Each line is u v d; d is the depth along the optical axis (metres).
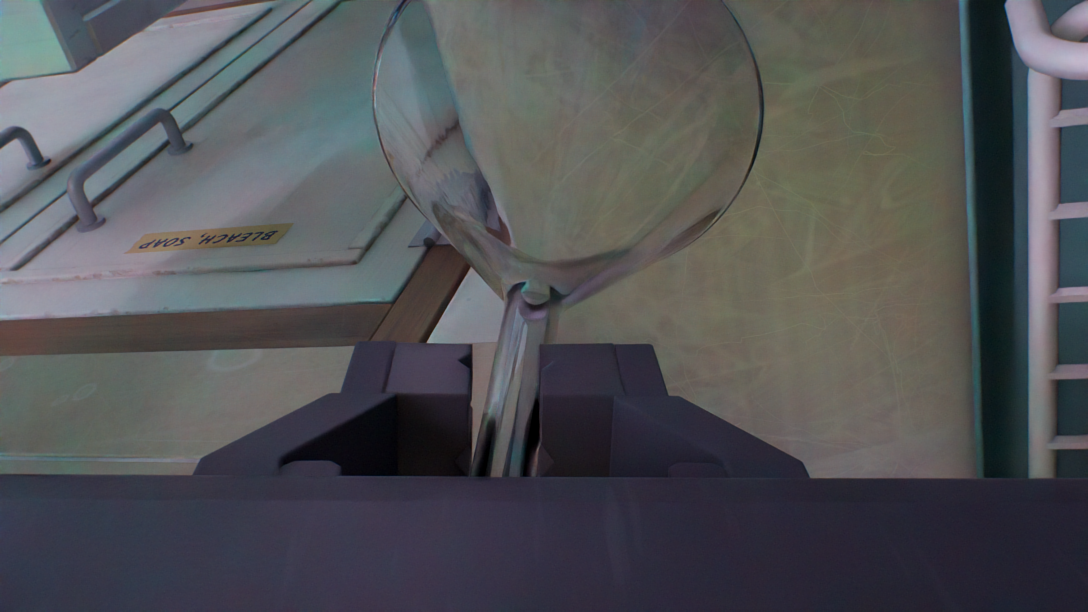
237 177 0.708
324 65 0.879
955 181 0.246
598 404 0.122
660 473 0.116
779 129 0.250
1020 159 0.237
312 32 0.974
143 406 0.394
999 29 0.222
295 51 0.933
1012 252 0.250
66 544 0.076
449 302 0.518
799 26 0.235
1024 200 0.242
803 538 0.080
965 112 0.218
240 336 0.527
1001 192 0.242
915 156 0.245
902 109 0.239
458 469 0.124
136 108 0.886
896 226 0.256
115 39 0.410
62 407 0.406
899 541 0.080
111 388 0.410
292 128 0.766
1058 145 0.202
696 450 0.109
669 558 0.077
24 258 0.663
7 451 0.388
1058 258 0.216
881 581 0.076
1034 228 0.212
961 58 0.230
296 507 0.082
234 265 0.587
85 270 0.625
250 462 0.102
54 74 0.394
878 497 0.086
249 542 0.077
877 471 0.300
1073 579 0.076
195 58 0.972
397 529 0.079
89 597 0.071
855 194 0.254
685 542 0.079
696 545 0.079
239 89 0.875
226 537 0.078
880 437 0.293
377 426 0.117
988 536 0.081
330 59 0.890
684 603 0.073
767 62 0.241
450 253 0.552
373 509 0.082
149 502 0.081
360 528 0.079
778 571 0.076
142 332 0.553
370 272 0.553
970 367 0.273
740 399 0.298
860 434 0.294
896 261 0.261
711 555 0.078
